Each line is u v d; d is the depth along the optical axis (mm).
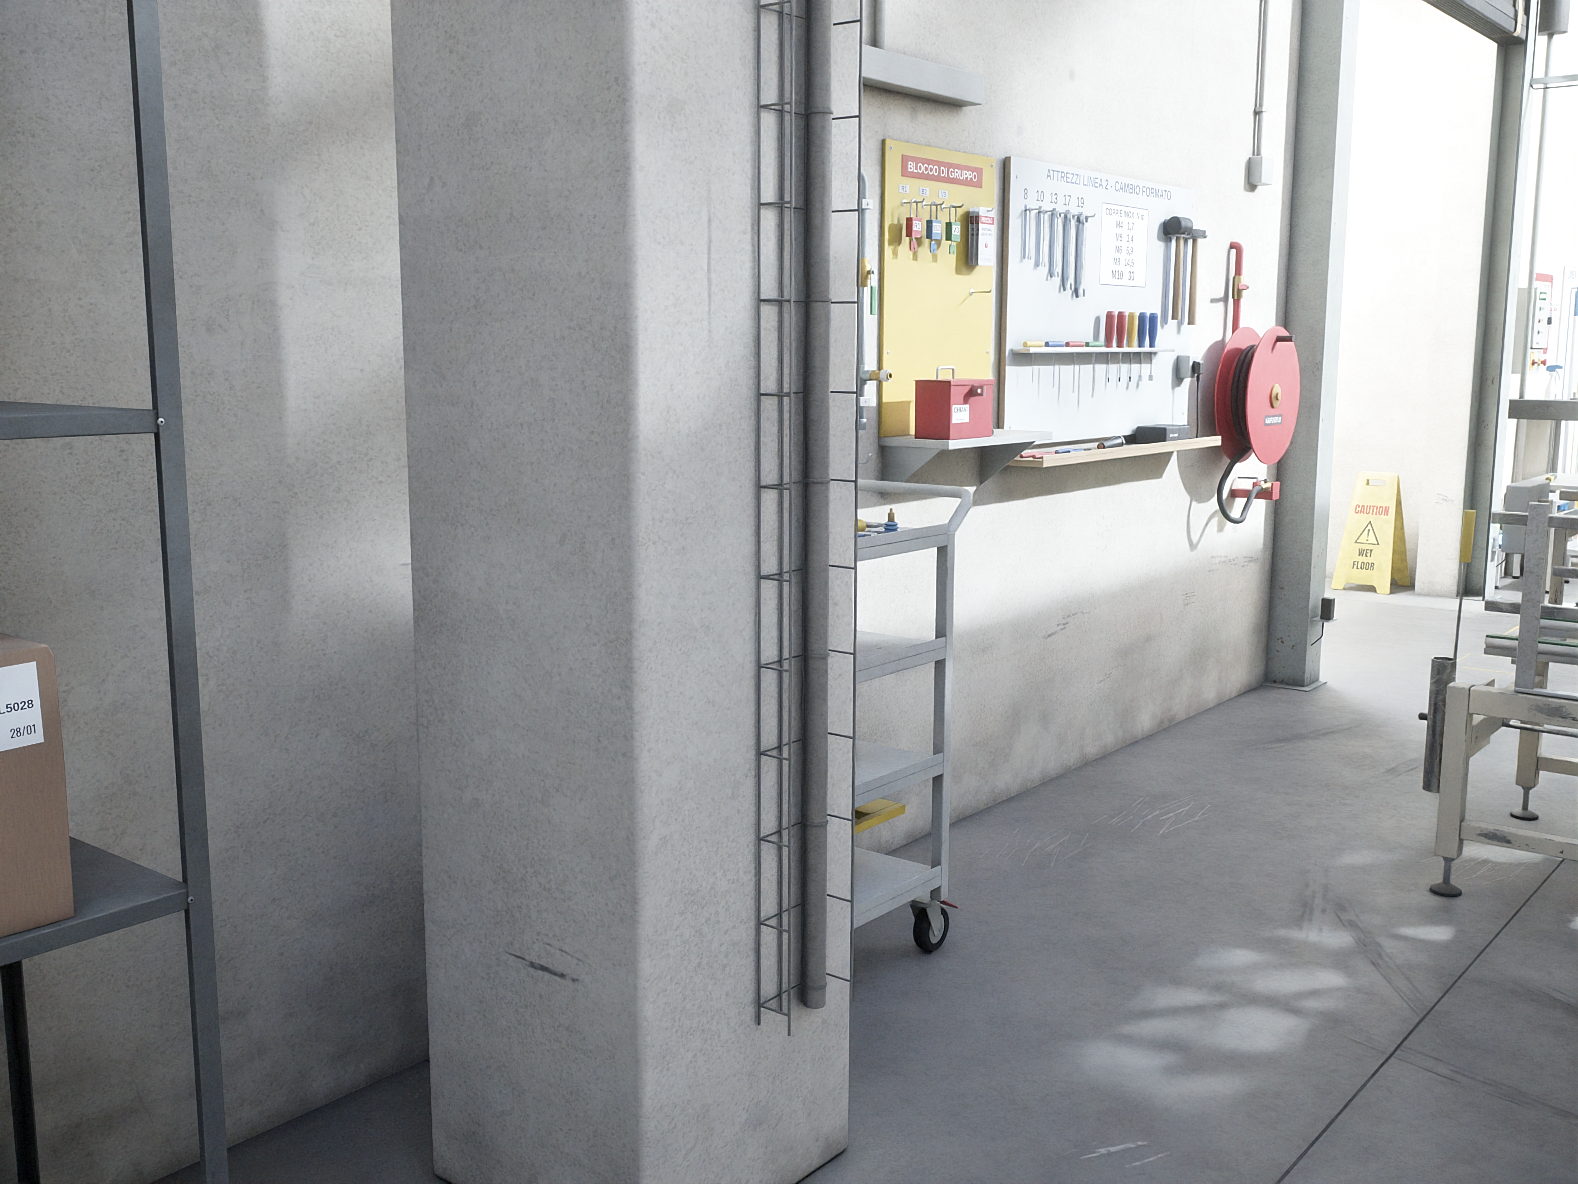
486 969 2205
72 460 2127
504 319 2010
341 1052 2592
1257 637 5683
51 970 2178
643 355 1886
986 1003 2978
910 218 3575
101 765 2206
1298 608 5678
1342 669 6037
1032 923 3389
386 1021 2661
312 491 2435
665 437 1931
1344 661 6188
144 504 2217
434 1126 2333
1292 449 5618
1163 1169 2383
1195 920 3410
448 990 2268
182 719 1700
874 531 2977
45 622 2121
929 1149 2439
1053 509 4354
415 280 2113
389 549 2564
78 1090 2229
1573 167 8779
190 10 2195
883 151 3532
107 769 2214
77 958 2207
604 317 1895
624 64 1824
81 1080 2231
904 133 3599
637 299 1869
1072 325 4281
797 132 2074
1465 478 7628
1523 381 7690
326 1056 2568
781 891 2211
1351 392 8194
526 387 2000
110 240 2138
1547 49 7440
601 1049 2069
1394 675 5931
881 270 3576
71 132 2080
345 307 2448
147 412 1635
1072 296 4264
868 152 3496
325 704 2495
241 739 2380
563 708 2032
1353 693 5624
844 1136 2418
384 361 2517
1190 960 3189
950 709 3110
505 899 2158
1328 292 5478
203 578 2302
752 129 2002
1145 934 3328
